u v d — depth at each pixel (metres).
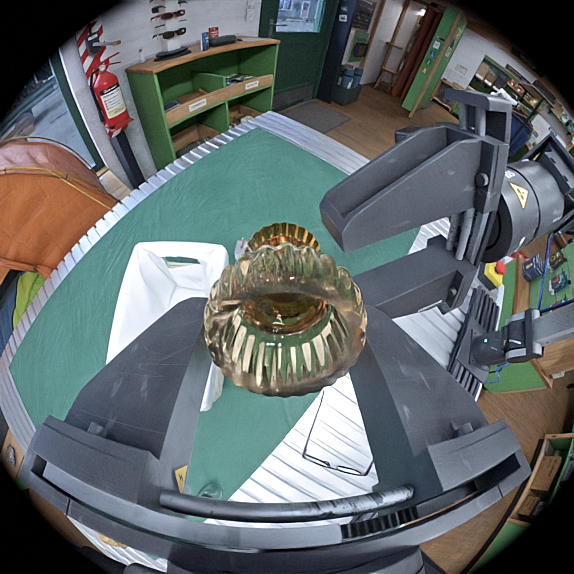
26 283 0.688
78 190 0.538
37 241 0.496
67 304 0.388
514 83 1.694
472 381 0.418
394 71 2.501
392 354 0.078
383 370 0.071
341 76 2.056
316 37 1.400
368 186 0.092
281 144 0.647
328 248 0.520
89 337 0.375
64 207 0.530
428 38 1.359
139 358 0.064
